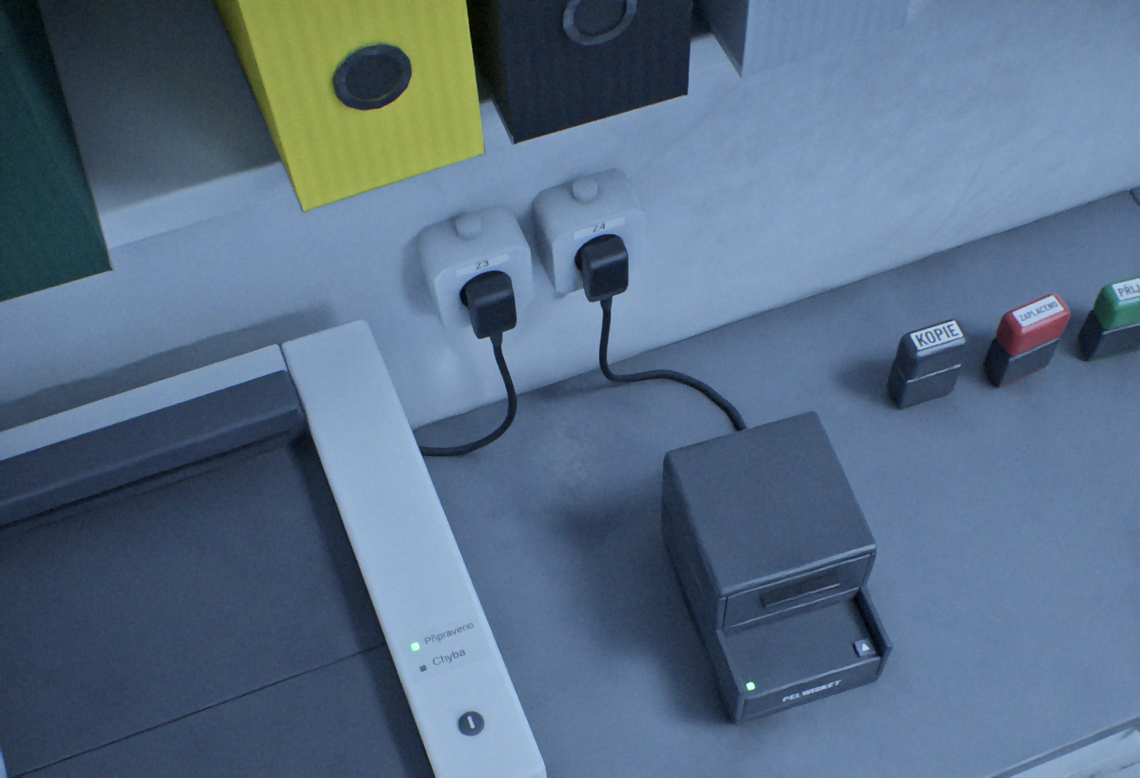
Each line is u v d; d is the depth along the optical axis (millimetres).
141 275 963
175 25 590
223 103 571
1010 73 1143
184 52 583
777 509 1047
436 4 489
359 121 520
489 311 1039
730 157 1097
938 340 1177
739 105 1050
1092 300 1297
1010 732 1115
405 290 1082
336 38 484
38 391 1021
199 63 581
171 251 955
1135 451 1227
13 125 464
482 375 1215
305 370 1002
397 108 522
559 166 1031
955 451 1226
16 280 521
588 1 513
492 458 1221
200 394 993
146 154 560
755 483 1056
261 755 904
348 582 958
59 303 956
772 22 558
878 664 1096
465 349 1174
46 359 996
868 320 1286
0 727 912
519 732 885
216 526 976
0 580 957
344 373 1001
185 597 952
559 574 1173
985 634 1151
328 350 1010
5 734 910
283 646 937
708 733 1113
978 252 1320
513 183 1028
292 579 959
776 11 553
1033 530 1193
